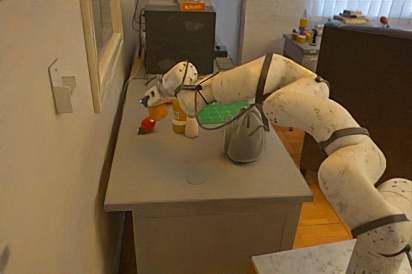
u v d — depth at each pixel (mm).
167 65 2090
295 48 3016
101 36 1474
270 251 1301
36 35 644
